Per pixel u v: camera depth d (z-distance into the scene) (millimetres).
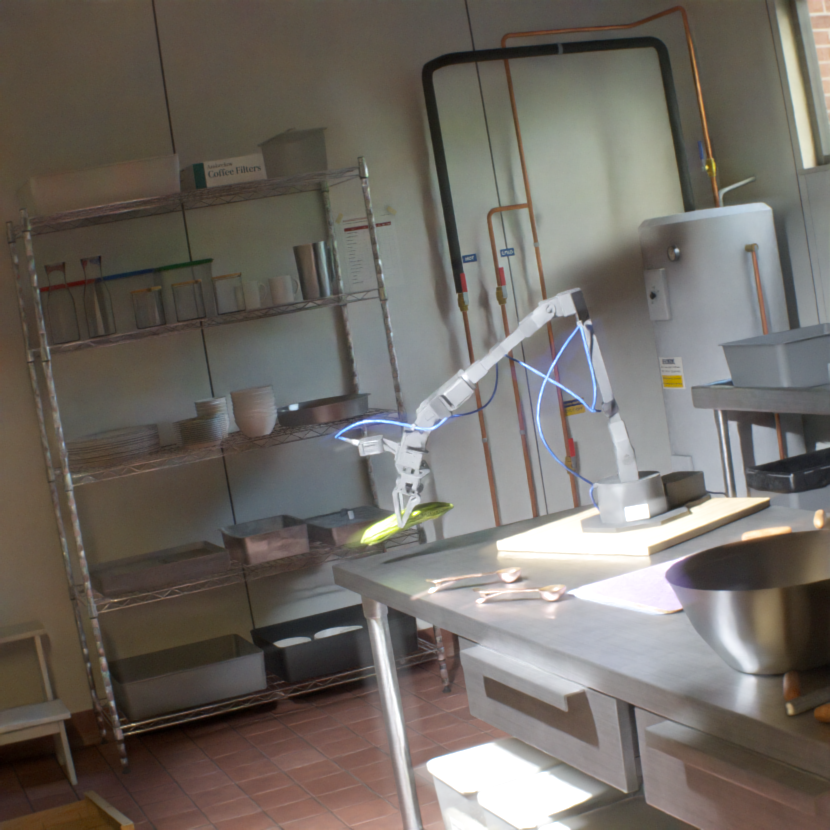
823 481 4918
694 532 2685
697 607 1787
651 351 6020
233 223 5372
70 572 5164
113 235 5212
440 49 5645
